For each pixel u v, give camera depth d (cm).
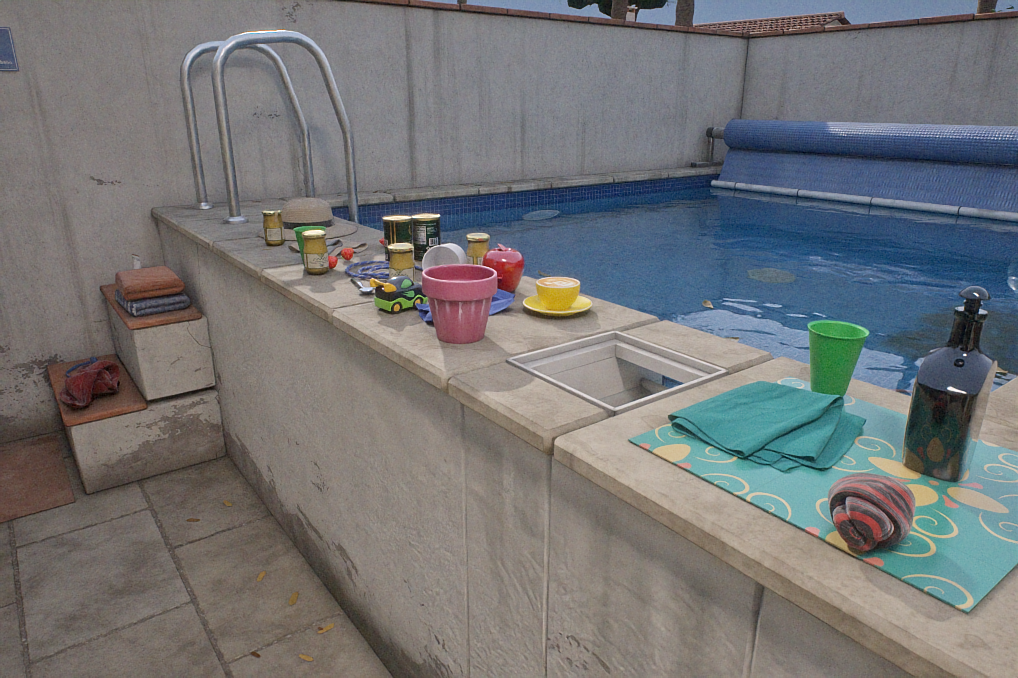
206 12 286.3
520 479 105.5
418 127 358.1
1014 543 70.5
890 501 68.3
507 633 118.2
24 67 255.6
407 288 147.6
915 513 75.6
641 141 457.5
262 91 307.8
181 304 253.3
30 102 259.5
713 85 485.6
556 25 393.2
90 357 279.4
